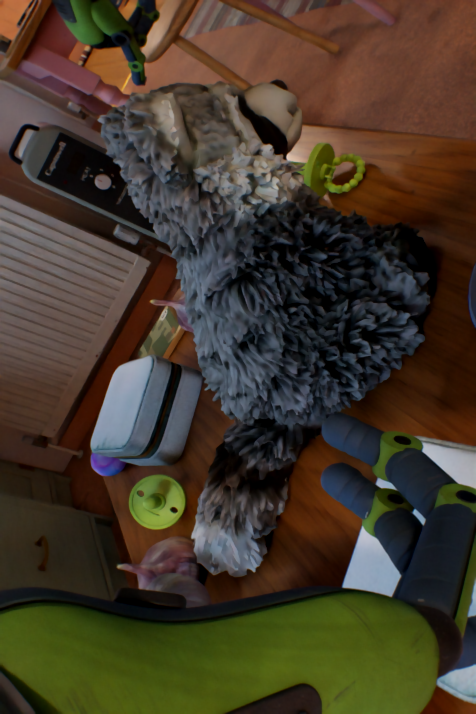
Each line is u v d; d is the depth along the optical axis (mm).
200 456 594
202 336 439
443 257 432
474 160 443
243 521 446
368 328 408
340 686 130
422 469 226
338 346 410
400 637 142
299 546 440
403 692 140
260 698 121
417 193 481
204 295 406
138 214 1741
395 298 414
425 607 161
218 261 392
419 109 1497
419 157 495
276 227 390
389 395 424
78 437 2474
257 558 453
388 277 412
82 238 2113
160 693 111
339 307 408
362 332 408
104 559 1782
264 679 123
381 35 1778
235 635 127
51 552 1694
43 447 2370
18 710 95
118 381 677
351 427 250
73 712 102
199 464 590
